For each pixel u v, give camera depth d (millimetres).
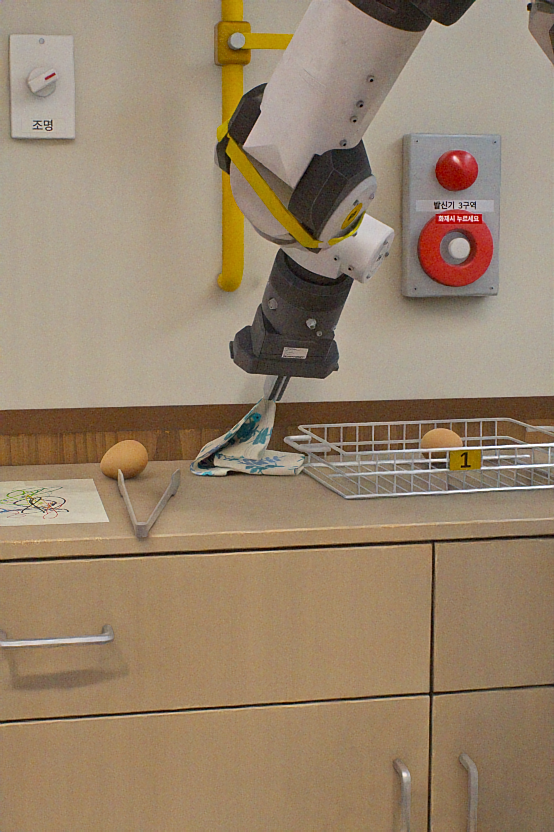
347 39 1119
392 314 1834
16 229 1728
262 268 1793
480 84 1816
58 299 1749
